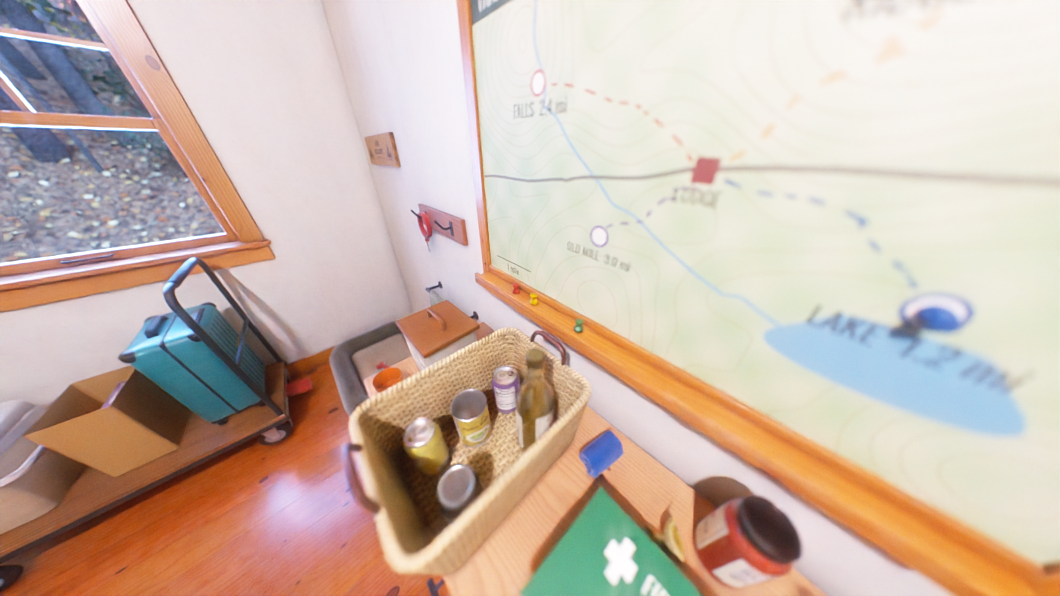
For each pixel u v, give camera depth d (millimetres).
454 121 619
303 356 1592
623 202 362
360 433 347
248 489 1022
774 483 354
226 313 1241
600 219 402
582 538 330
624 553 316
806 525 339
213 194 1051
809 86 195
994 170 150
